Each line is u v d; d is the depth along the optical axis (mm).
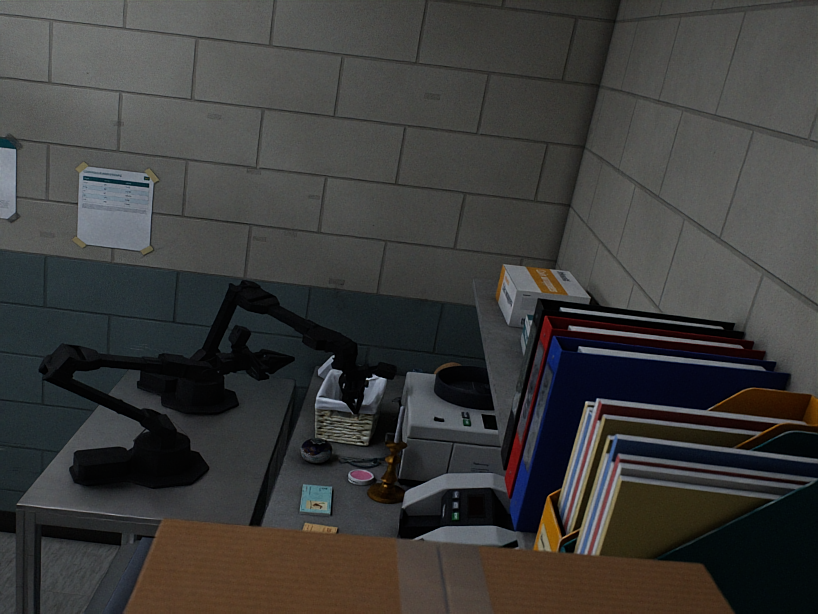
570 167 2658
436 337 2879
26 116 2664
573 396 1096
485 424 2191
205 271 2826
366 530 1995
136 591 469
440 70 2569
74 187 2740
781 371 1118
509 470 1280
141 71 2602
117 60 2593
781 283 1161
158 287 2852
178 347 2928
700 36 1690
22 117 2665
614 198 2154
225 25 2545
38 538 2010
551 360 1114
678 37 1838
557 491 1060
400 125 2632
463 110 2608
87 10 2544
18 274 2854
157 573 486
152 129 2664
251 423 2474
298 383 2960
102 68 2603
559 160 2652
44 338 2934
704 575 549
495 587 511
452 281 2806
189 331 2905
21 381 2997
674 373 1087
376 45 2550
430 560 531
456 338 2878
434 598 495
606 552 854
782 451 902
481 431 2156
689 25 1774
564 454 1127
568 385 1090
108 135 2676
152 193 2735
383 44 2548
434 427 2151
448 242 2759
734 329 1290
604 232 2198
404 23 2524
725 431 927
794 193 1168
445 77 2575
